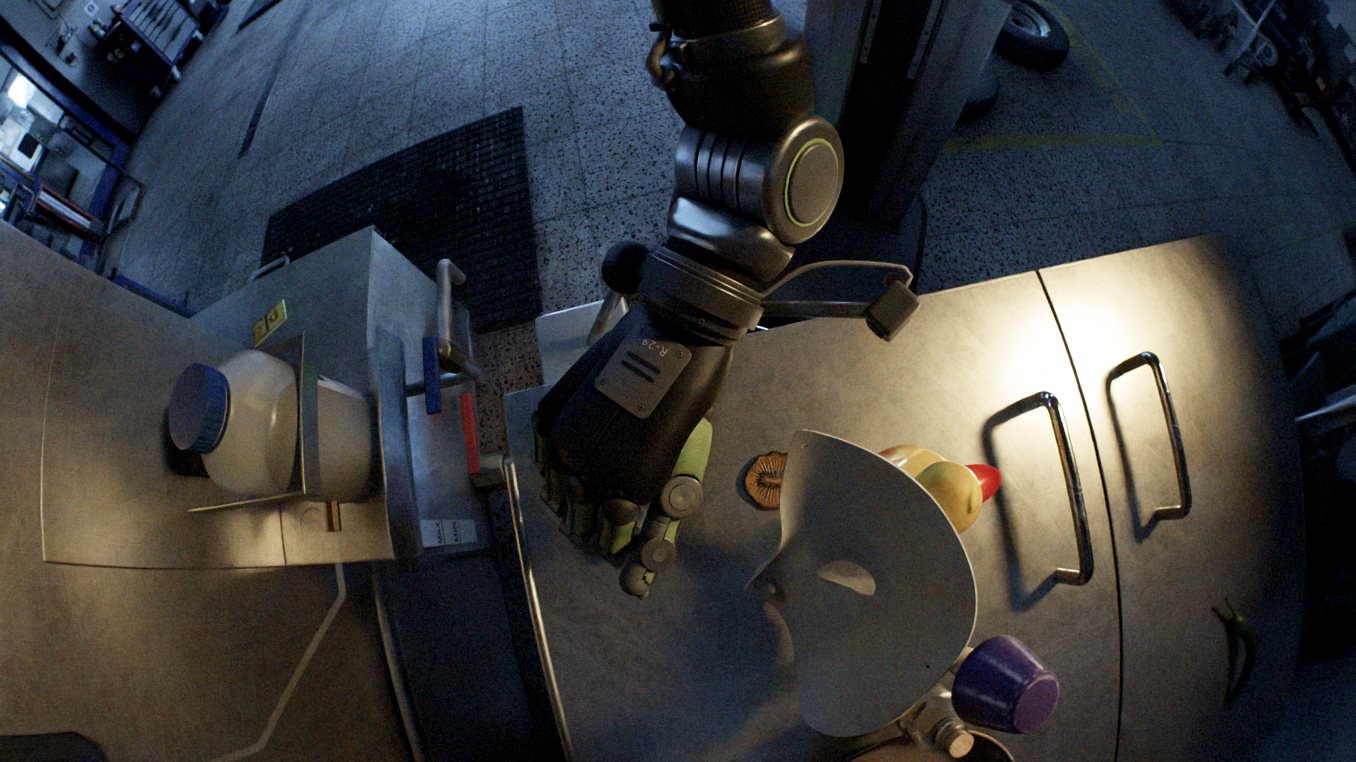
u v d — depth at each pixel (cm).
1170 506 26.6
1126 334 31.3
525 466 35.2
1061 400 31.0
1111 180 113.2
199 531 31.5
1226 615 21.3
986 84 115.8
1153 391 29.5
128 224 186.7
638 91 139.9
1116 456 29.0
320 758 34.4
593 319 40.7
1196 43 128.7
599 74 144.3
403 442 43.3
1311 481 27.2
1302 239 88.3
